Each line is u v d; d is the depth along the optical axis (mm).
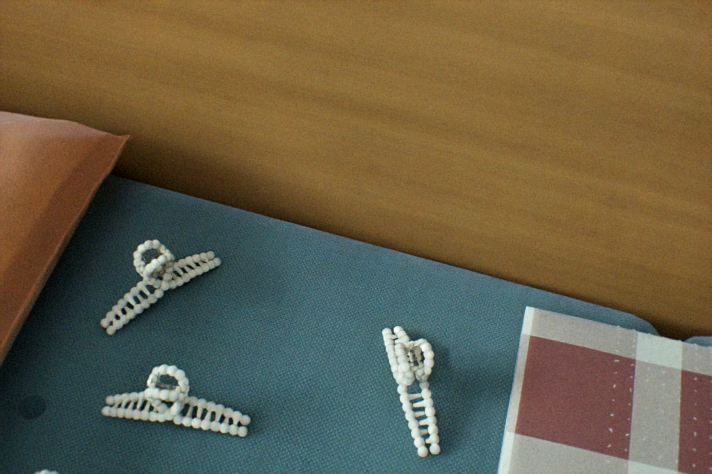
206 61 687
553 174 657
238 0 630
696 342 703
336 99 673
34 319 700
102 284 723
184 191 826
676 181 622
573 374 653
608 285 730
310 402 656
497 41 584
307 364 677
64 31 714
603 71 573
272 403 655
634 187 640
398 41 611
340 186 748
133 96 747
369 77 645
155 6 660
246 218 775
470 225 731
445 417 649
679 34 534
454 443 636
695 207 634
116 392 659
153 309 708
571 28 557
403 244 779
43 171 674
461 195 707
